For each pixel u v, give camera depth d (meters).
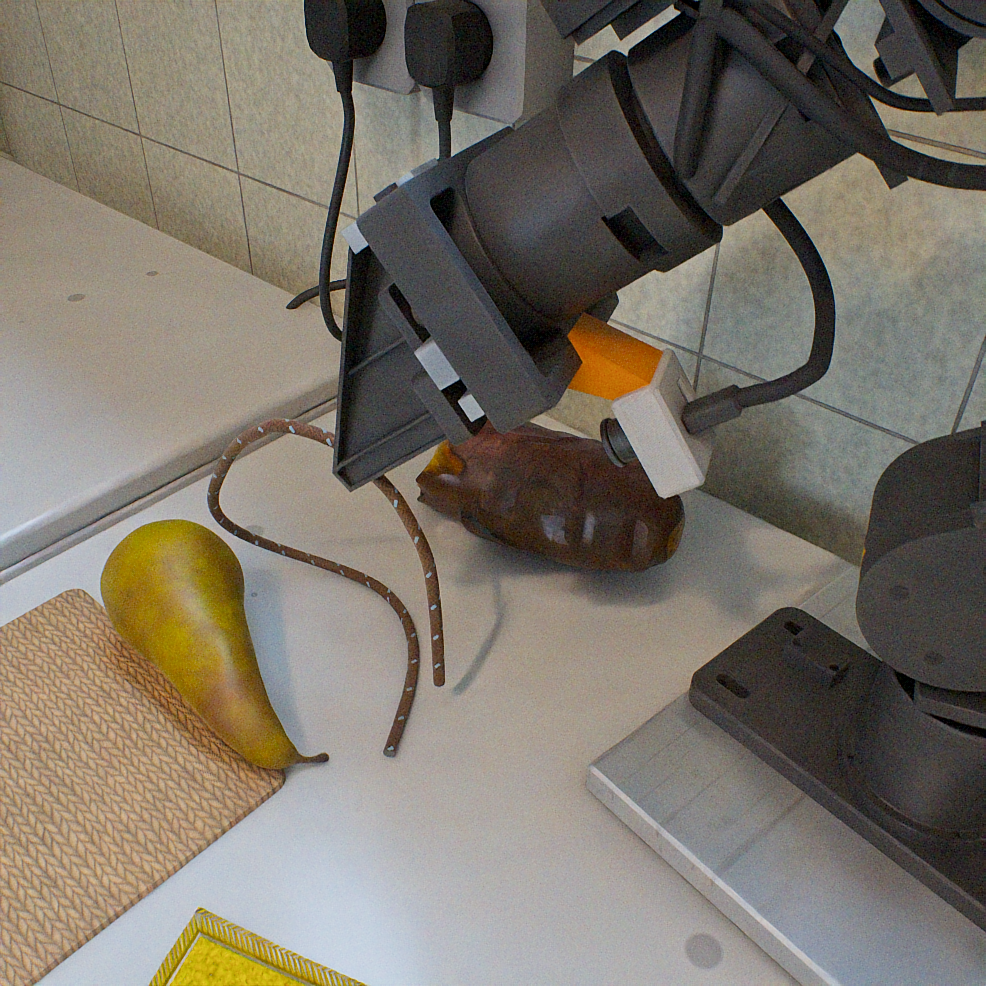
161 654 0.401
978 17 0.212
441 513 0.535
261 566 0.498
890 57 0.216
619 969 0.336
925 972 0.320
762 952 0.341
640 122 0.256
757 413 0.569
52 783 0.387
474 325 0.262
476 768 0.402
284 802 0.387
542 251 0.269
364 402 0.337
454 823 0.381
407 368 0.325
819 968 0.321
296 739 0.412
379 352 0.321
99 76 0.886
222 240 0.873
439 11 0.494
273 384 0.638
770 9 0.221
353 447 0.347
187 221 0.898
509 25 0.504
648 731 0.399
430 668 0.445
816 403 0.539
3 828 0.370
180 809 0.379
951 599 0.292
